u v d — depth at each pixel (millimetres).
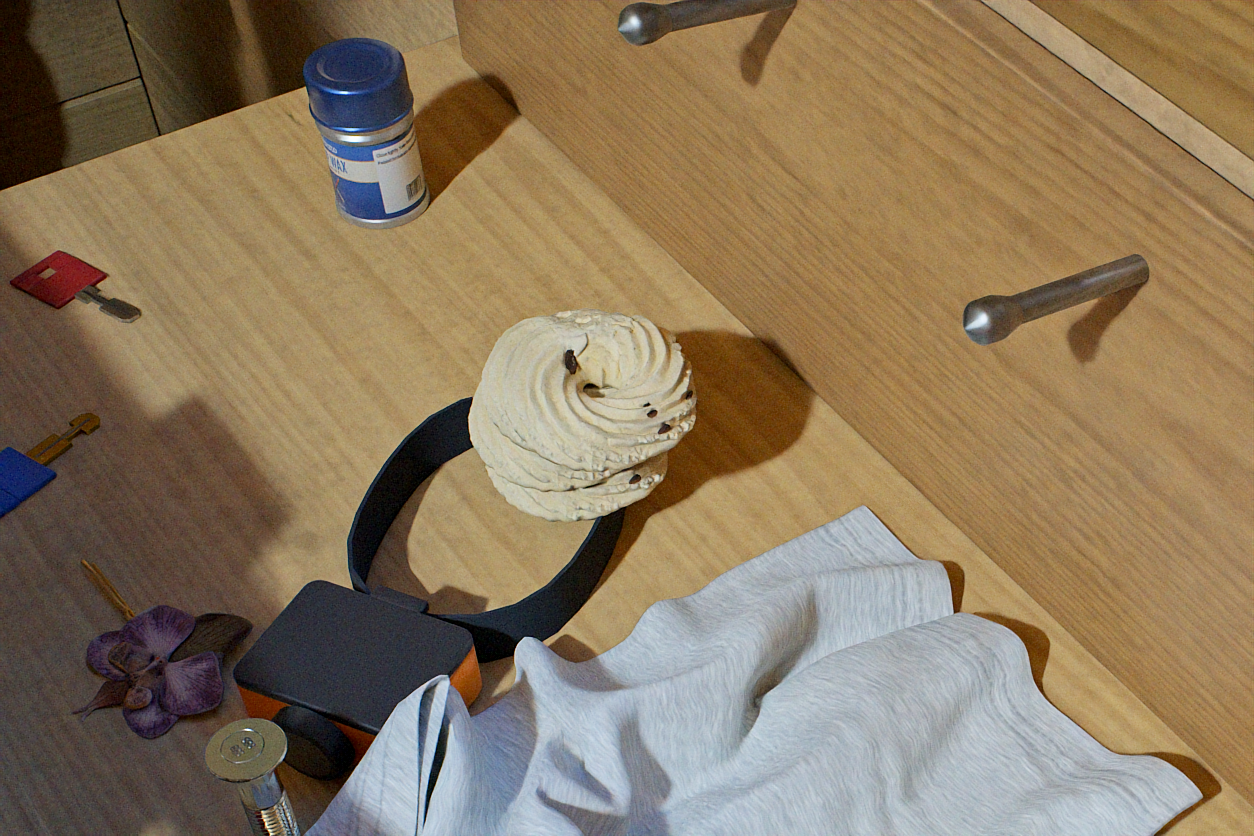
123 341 705
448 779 551
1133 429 555
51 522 645
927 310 617
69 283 721
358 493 663
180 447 672
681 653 606
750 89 643
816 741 571
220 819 572
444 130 801
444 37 890
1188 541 559
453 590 637
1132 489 570
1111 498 581
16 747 585
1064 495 602
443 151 792
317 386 696
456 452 676
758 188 671
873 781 575
